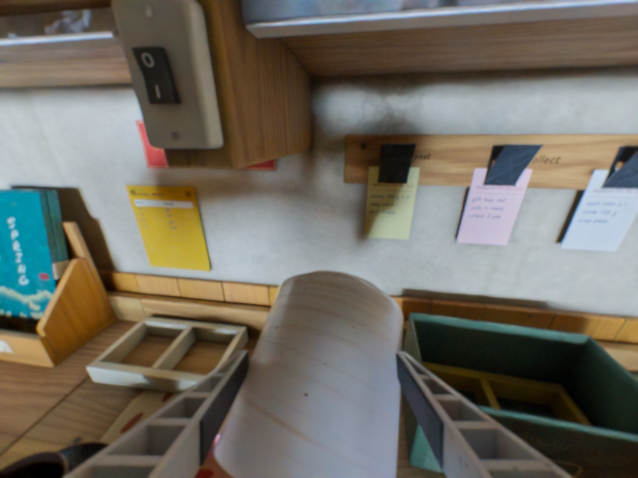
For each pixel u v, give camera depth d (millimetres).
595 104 279
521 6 115
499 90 287
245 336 441
